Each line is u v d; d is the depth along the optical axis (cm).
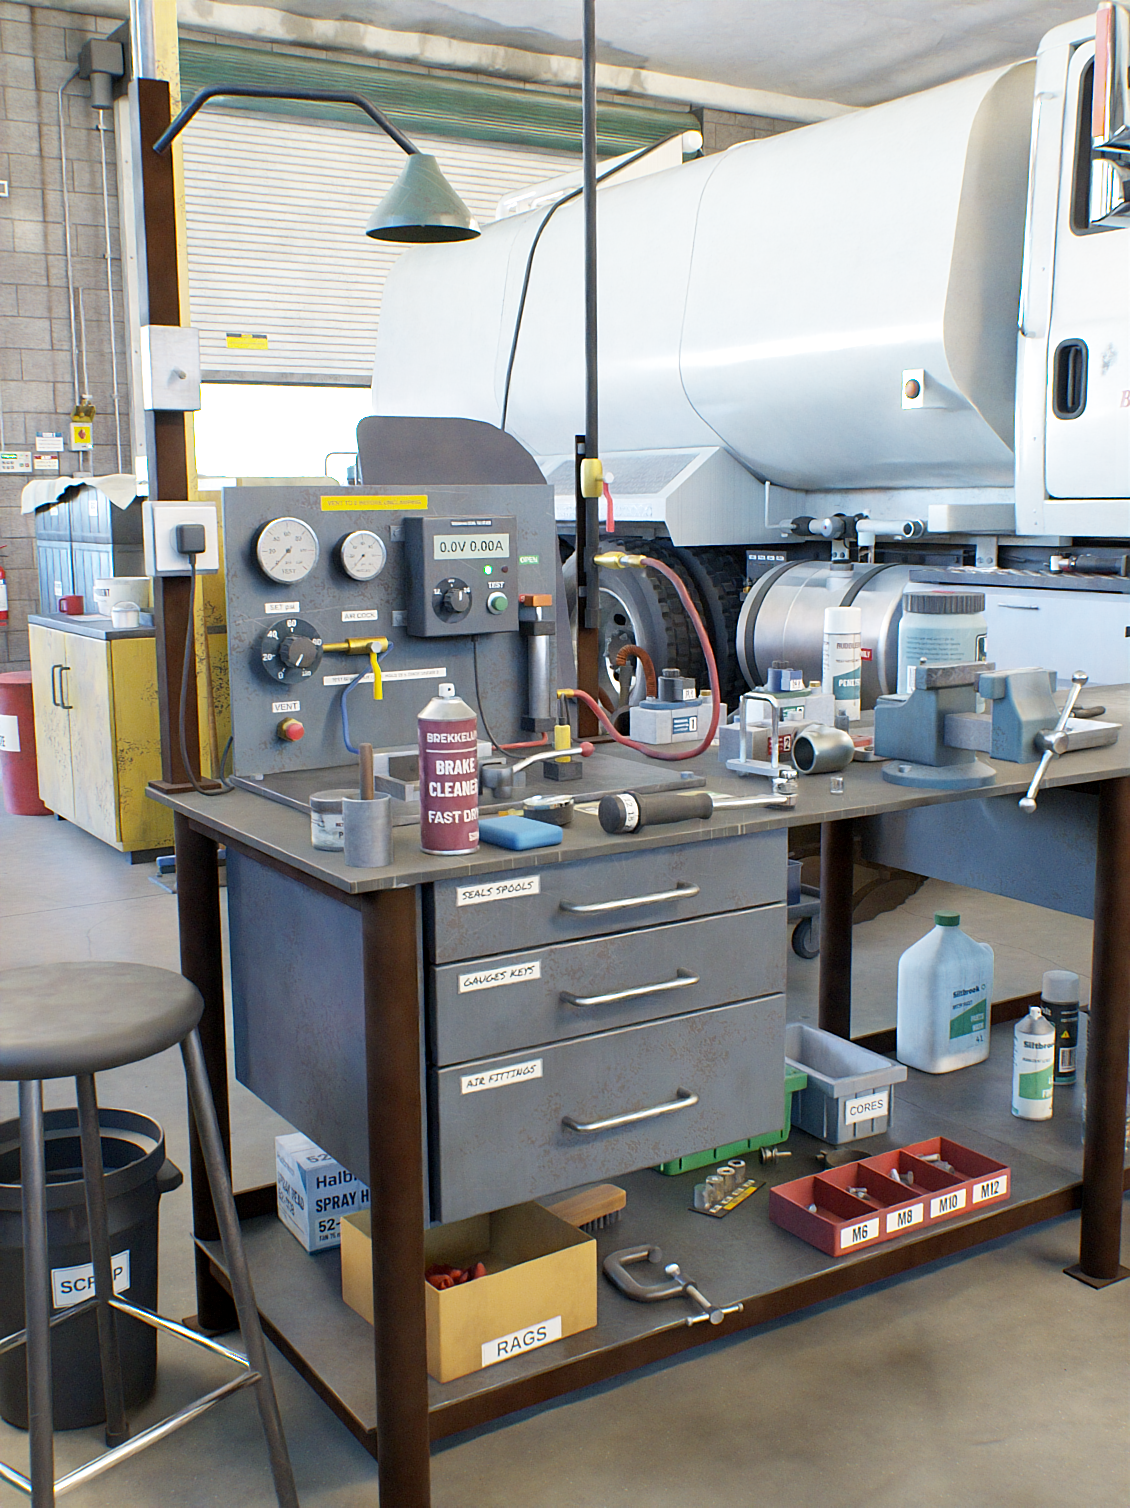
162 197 212.4
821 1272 223.2
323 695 231.9
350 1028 195.7
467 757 179.5
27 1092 161.2
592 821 198.9
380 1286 179.9
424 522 230.3
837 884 293.0
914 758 223.8
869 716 290.9
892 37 1166.6
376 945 173.3
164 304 214.3
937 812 277.0
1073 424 519.8
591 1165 193.4
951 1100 285.7
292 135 1093.4
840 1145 266.4
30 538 1040.1
